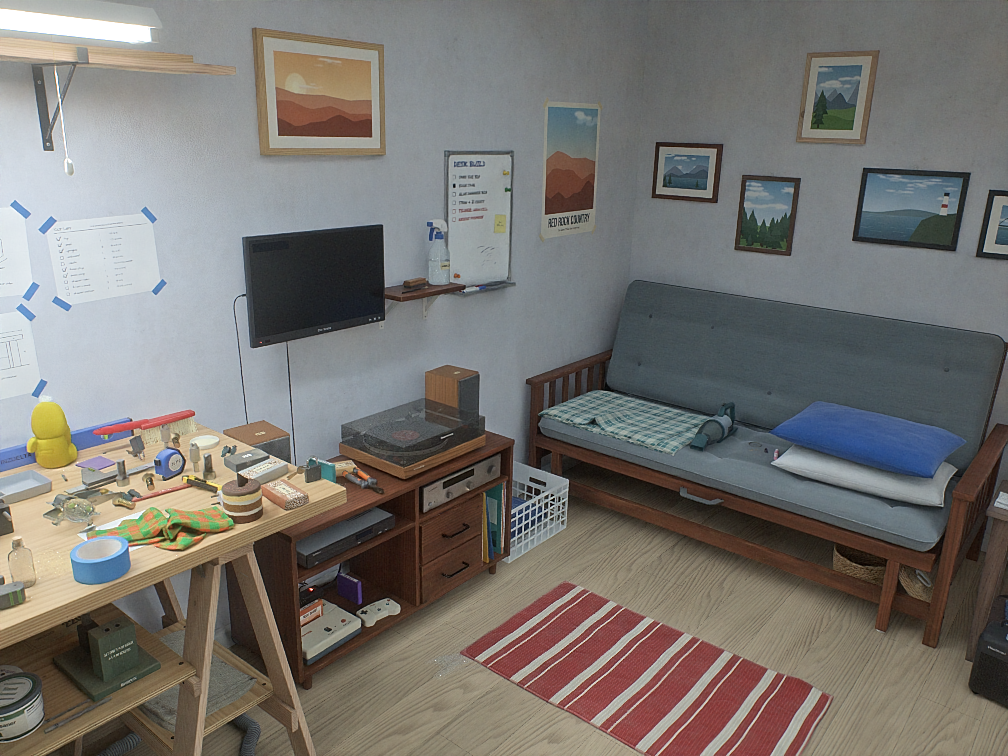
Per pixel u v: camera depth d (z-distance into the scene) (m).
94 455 2.125
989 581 2.665
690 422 3.598
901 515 2.806
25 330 2.025
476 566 3.054
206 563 1.777
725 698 2.543
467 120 3.119
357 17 2.616
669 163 4.049
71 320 2.109
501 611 2.979
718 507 3.867
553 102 3.518
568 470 4.240
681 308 3.898
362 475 2.677
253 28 2.329
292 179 2.551
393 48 2.760
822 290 3.726
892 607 2.904
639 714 2.462
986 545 3.510
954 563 2.738
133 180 2.159
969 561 3.434
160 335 2.312
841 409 3.147
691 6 3.822
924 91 3.291
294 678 2.468
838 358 3.447
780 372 3.593
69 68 1.979
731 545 3.267
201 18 2.212
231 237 2.425
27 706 1.572
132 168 2.150
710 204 3.979
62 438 2.022
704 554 3.428
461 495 2.946
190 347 2.395
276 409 2.691
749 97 3.744
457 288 3.025
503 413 3.713
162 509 1.841
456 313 3.307
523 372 3.770
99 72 2.035
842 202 3.586
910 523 2.769
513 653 2.732
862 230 3.552
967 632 2.934
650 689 2.574
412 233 3.015
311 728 2.374
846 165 3.542
